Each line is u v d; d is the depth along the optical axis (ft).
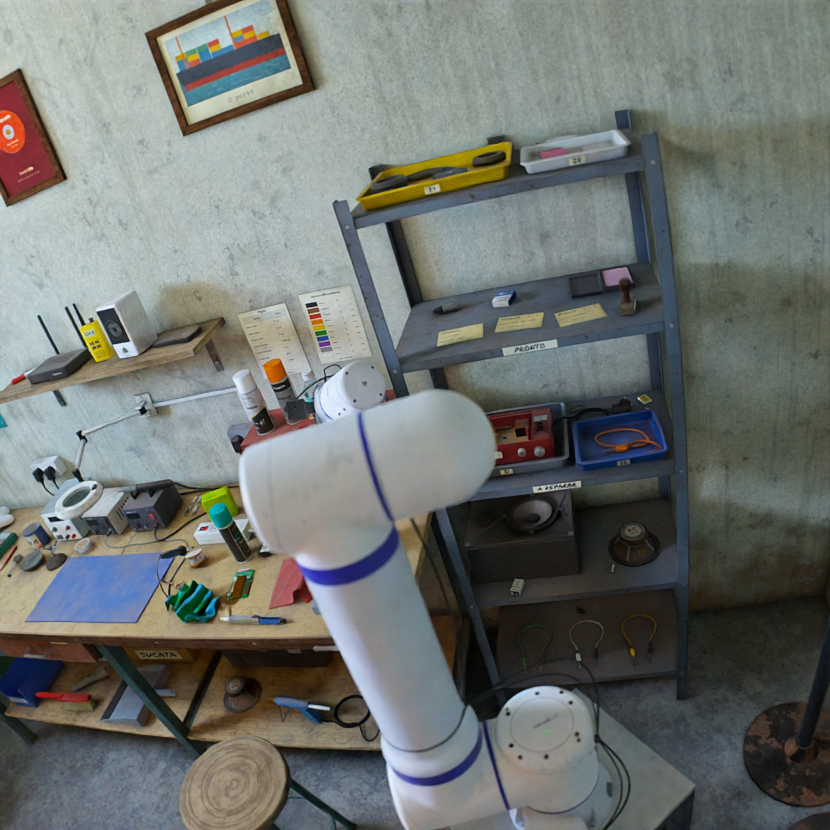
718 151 4.229
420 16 4.071
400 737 2.841
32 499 7.692
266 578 5.353
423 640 2.679
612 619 6.549
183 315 5.770
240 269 5.419
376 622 2.509
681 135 4.222
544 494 5.829
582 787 3.122
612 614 6.604
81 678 7.623
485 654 6.008
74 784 6.998
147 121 4.774
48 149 4.958
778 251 4.542
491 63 4.185
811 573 6.286
